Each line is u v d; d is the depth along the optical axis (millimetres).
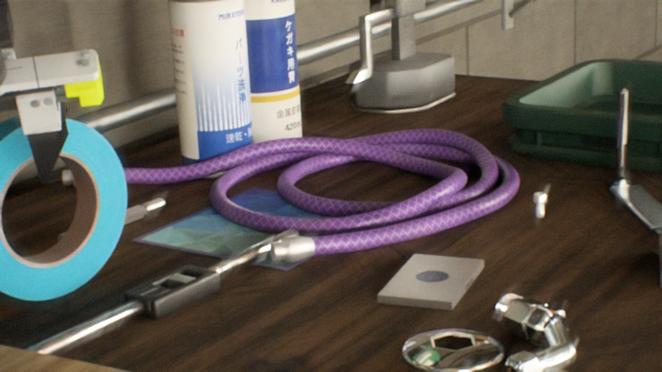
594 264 932
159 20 1411
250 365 795
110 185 937
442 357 775
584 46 2409
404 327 840
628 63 1332
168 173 1172
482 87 1491
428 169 1148
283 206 1095
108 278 953
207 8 1144
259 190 1143
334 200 1057
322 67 1687
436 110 1396
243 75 1180
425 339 799
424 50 1908
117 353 823
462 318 849
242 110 1184
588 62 1343
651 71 1321
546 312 788
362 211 1043
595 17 2436
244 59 1179
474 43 2039
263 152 1180
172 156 1270
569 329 824
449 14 1959
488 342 793
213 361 804
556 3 2281
